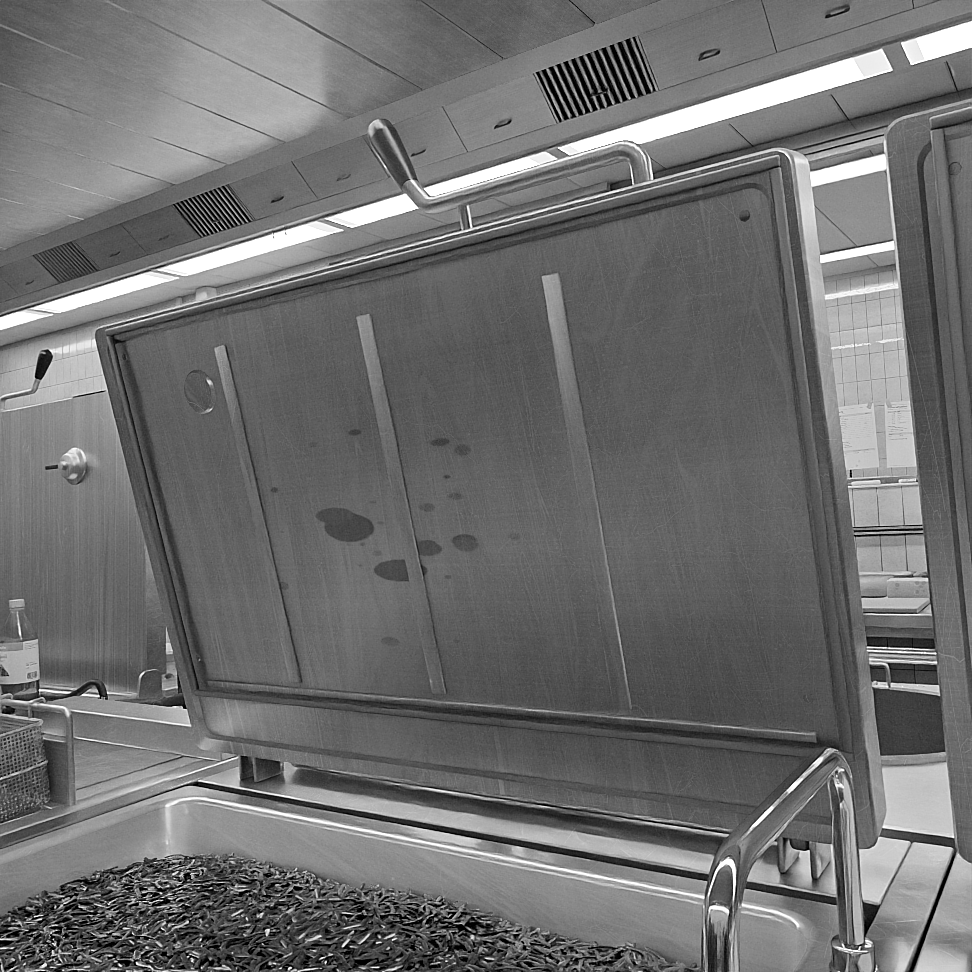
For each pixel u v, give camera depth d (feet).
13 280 21.458
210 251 18.535
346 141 15.212
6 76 12.830
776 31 11.687
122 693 7.866
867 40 11.417
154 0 11.186
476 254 3.516
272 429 4.325
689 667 3.442
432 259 3.593
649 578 3.445
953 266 2.694
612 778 3.749
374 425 3.986
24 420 8.604
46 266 20.620
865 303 23.333
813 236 2.960
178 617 4.976
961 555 2.881
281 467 4.352
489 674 3.968
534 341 3.470
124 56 12.476
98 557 7.891
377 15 11.804
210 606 4.883
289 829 4.396
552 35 12.543
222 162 16.347
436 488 3.885
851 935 2.436
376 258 3.736
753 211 2.937
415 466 3.918
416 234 18.176
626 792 3.715
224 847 4.656
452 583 3.959
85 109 13.967
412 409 3.855
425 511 3.946
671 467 3.293
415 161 15.089
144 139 15.167
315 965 3.055
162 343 4.597
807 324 2.902
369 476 4.070
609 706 3.675
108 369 4.828
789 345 2.946
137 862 4.535
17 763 4.674
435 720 4.202
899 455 13.586
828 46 11.619
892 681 13.346
